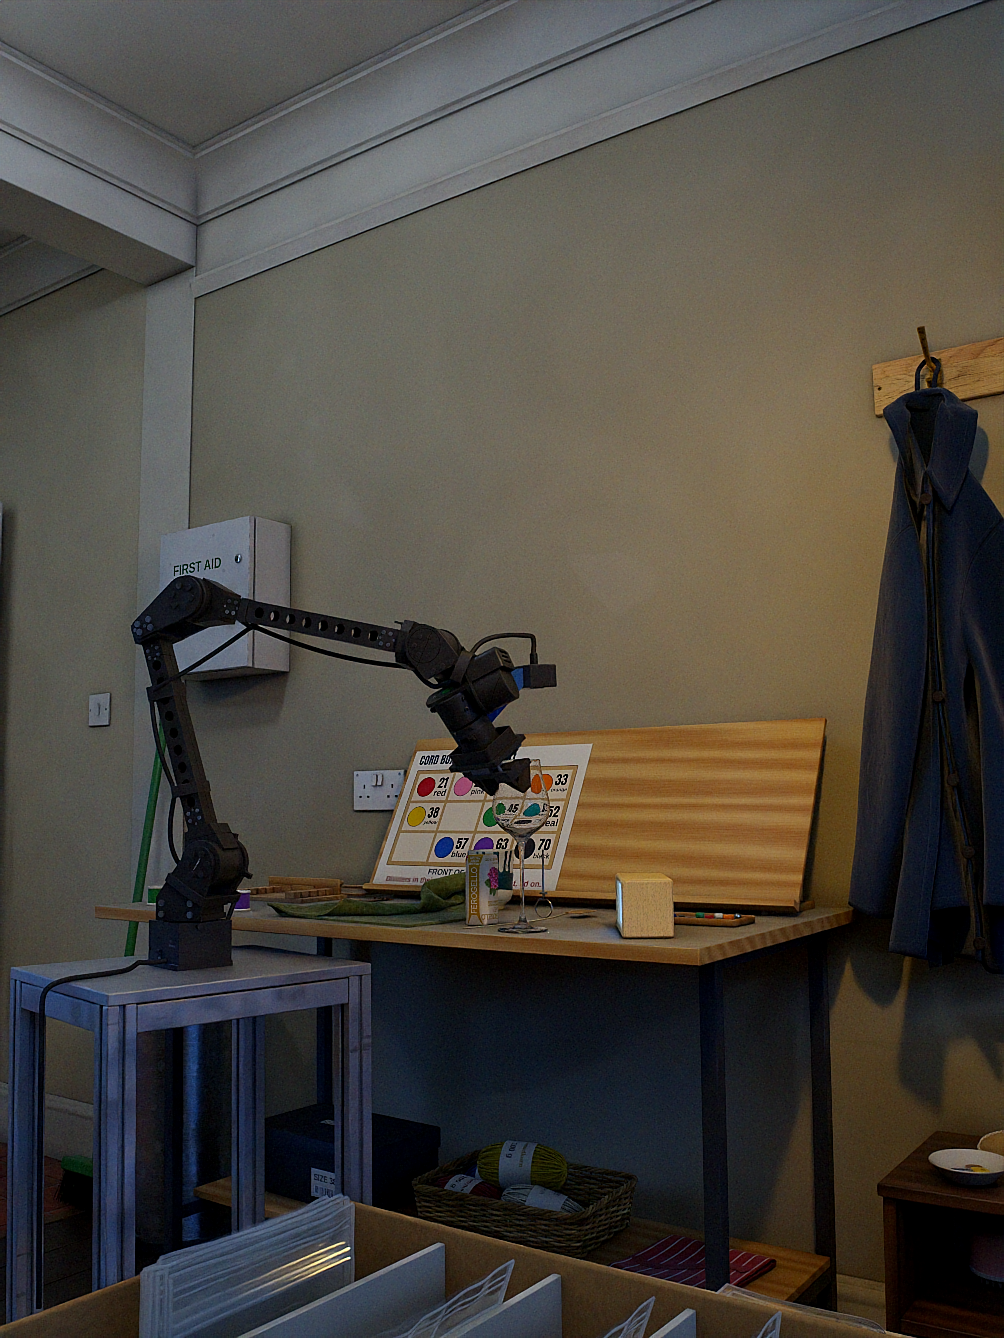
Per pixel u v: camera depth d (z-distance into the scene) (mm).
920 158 1954
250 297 2923
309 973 1641
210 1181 2442
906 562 1759
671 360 2204
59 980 1528
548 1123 2213
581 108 2377
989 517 1765
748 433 2098
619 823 2028
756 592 2063
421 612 2506
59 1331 263
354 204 2737
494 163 2476
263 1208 1879
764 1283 1709
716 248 2168
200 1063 2457
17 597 3411
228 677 2826
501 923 1739
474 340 2487
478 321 2485
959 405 1788
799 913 1821
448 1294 313
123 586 3117
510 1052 2277
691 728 2060
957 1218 1773
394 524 2573
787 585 2031
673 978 2090
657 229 2246
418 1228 321
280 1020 2643
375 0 2378
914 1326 1508
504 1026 2290
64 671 3241
